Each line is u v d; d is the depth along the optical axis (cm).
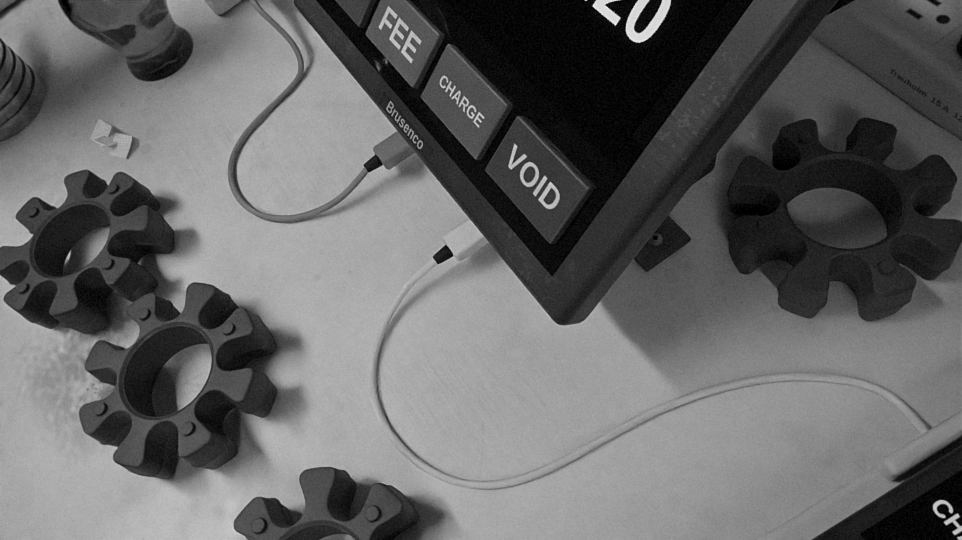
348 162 47.1
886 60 39.6
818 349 35.6
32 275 44.2
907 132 39.8
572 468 35.5
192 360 42.9
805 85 42.5
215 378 38.3
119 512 39.5
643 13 27.8
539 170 31.1
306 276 43.8
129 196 46.2
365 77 39.8
